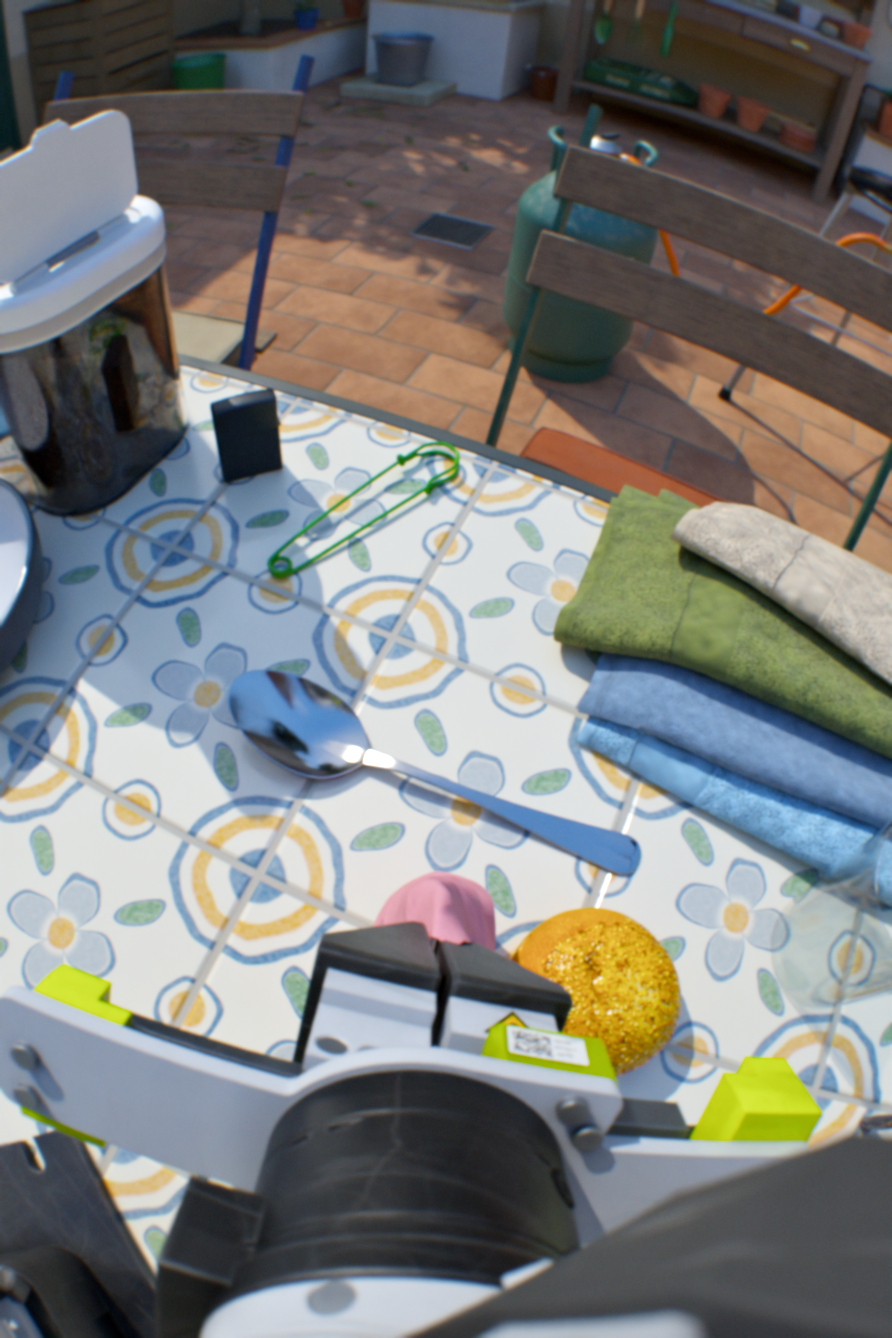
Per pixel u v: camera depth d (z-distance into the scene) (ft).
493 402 5.265
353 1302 0.208
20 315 0.967
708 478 5.063
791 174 9.245
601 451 2.738
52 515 1.398
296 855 1.104
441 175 7.454
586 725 1.213
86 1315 0.618
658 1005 0.918
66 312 1.019
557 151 4.297
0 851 1.054
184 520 1.406
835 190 9.255
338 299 5.861
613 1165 0.392
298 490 1.459
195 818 1.118
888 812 1.082
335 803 1.150
